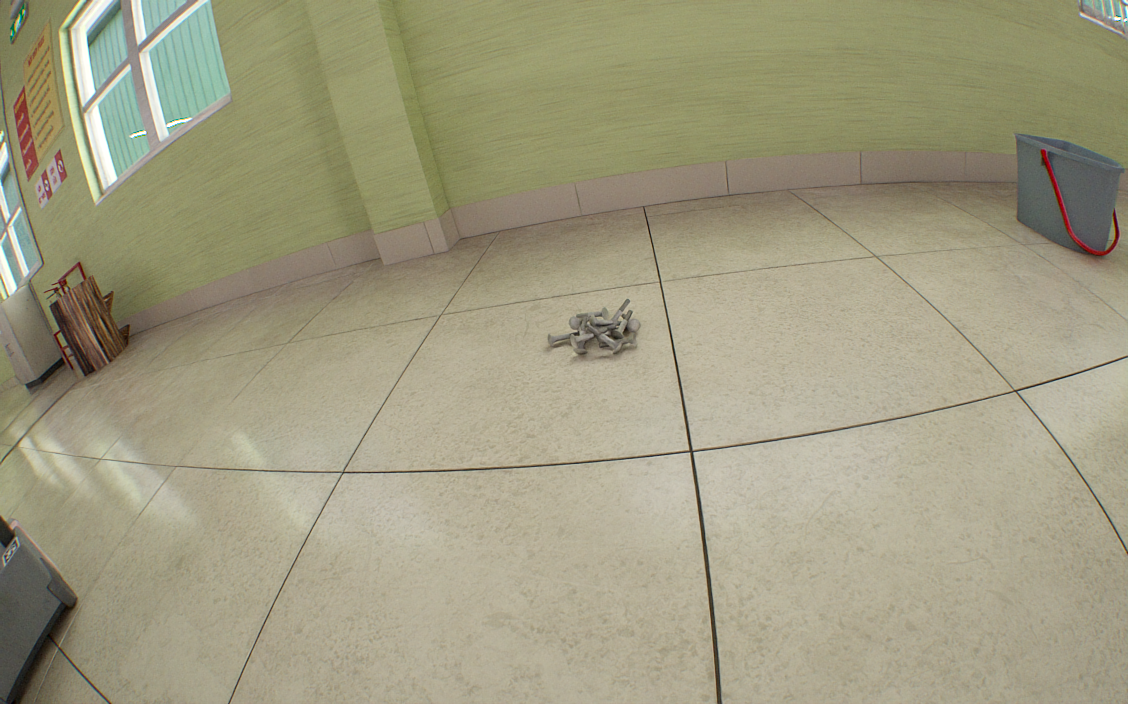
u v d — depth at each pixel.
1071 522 0.268
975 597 0.271
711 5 1.117
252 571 0.477
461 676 0.346
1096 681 0.122
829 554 0.374
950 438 0.435
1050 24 0.788
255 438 0.758
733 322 0.768
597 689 0.319
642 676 0.322
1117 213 0.824
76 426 1.062
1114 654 0.126
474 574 0.448
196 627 0.392
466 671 0.350
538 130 1.392
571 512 0.501
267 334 1.255
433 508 0.543
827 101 1.227
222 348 1.267
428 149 1.421
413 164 1.362
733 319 0.776
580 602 0.400
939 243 0.871
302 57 1.263
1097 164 0.535
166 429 0.872
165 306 1.902
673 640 0.346
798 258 0.934
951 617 0.268
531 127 1.388
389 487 0.589
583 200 1.502
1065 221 0.676
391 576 0.458
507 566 0.451
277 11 1.156
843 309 0.727
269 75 1.293
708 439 0.551
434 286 1.236
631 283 0.984
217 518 0.574
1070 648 0.170
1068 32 0.764
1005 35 0.906
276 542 0.521
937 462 0.415
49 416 1.284
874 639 0.286
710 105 1.295
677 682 0.310
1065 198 0.670
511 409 0.690
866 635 0.292
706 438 0.553
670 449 0.552
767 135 1.322
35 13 0.820
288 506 0.582
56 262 1.816
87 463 0.806
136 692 0.285
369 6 1.079
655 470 0.529
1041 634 0.202
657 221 1.326
